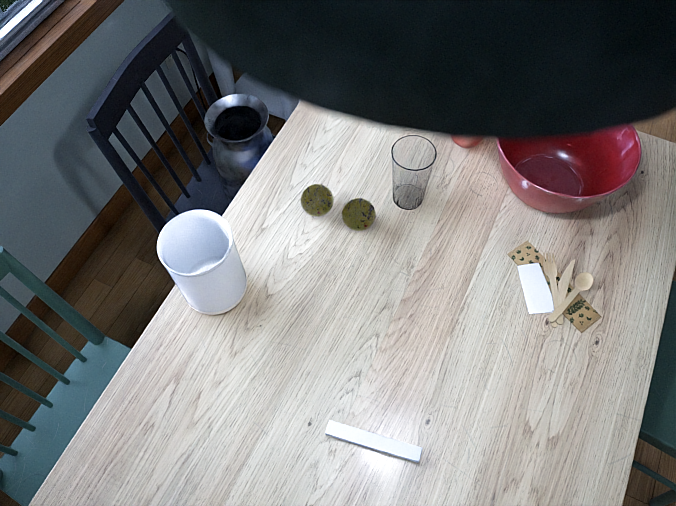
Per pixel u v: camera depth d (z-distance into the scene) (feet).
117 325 6.274
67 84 5.455
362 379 3.420
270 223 3.971
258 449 3.231
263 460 3.201
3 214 5.319
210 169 5.427
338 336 3.557
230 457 3.212
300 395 3.380
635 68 0.731
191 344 3.547
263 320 3.618
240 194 4.095
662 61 0.735
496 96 0.747
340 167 4.197
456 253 3.829
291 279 3.756
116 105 4.152
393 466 3.174
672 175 4.115
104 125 4.064
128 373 3.461
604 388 3.363
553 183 4.072
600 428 3.250
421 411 3.321
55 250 6.169
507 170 3.677
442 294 3.684
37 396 4.180
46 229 5.924
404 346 3.517
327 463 3.188
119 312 6.351
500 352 3.486
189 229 3.418
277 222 3.974
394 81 0.754
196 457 3.214
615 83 0.741
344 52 0.749
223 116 4.600
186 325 3.610
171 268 3.368
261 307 3.662
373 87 0.772
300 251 3.858
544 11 0.686
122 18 5.794
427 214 3.984
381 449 3.166
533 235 3.887
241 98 4.562
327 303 3.667
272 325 3.600
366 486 3.125
